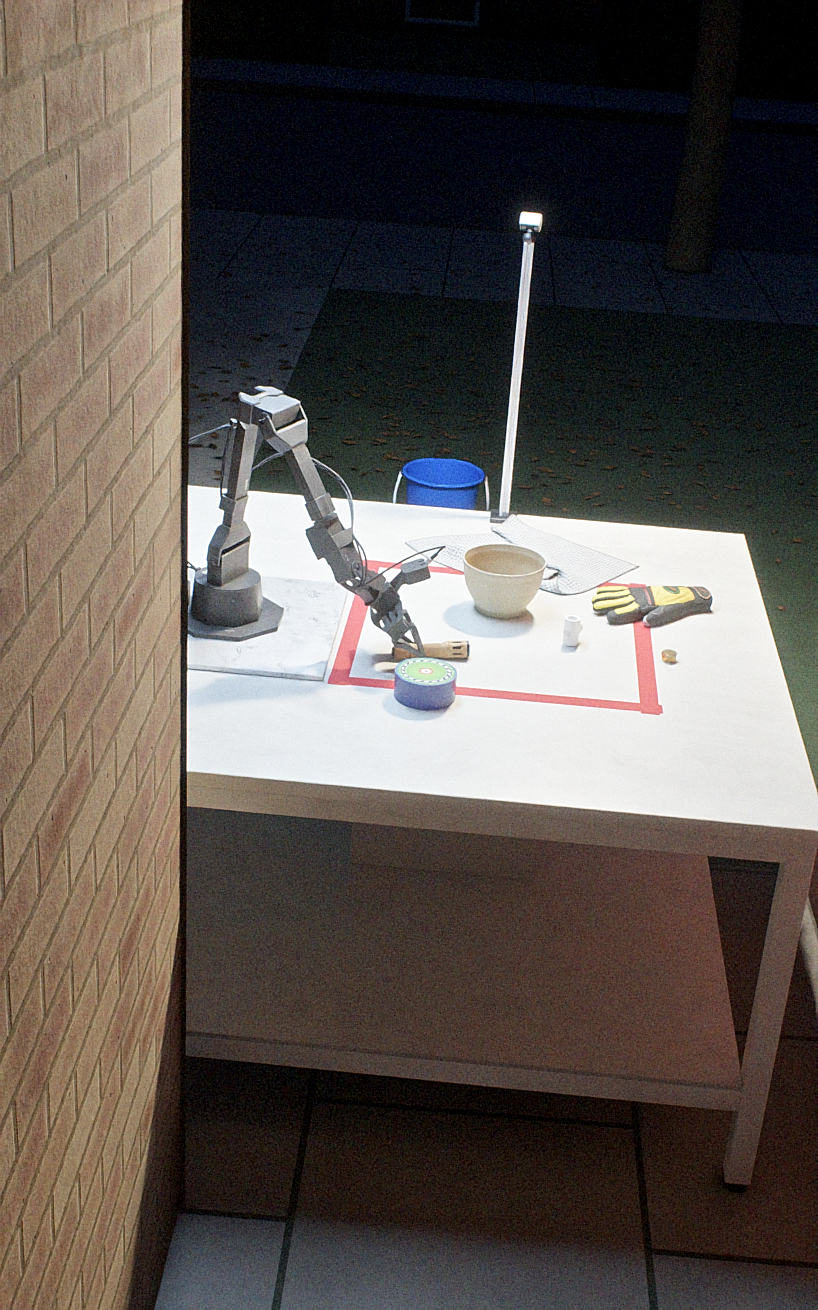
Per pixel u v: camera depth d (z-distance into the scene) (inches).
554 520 145.06
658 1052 111.83
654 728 110.72
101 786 72.58
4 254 51.29
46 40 54.09
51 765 62.93
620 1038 112.92
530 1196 111.63
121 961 80.75
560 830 101.89
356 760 104.12
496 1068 110.14
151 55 70.69
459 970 118.67
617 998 116.92
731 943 139.90
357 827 128.91
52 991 66.20
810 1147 117.81
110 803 74.88
